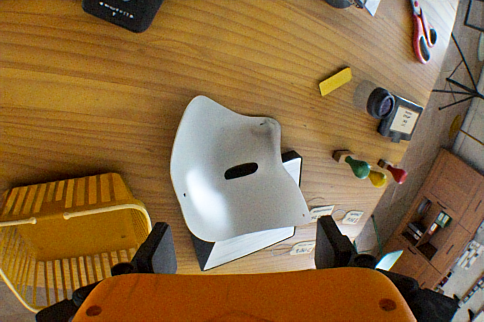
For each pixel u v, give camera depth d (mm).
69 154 256
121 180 288
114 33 226
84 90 237
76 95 235
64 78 222
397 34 372
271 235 418
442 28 419
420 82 453
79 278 277
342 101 383
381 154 491
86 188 242
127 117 269
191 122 282
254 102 324
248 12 270
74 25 205
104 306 69
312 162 413
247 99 318
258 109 331
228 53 283
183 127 271
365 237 2486
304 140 385
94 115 252
